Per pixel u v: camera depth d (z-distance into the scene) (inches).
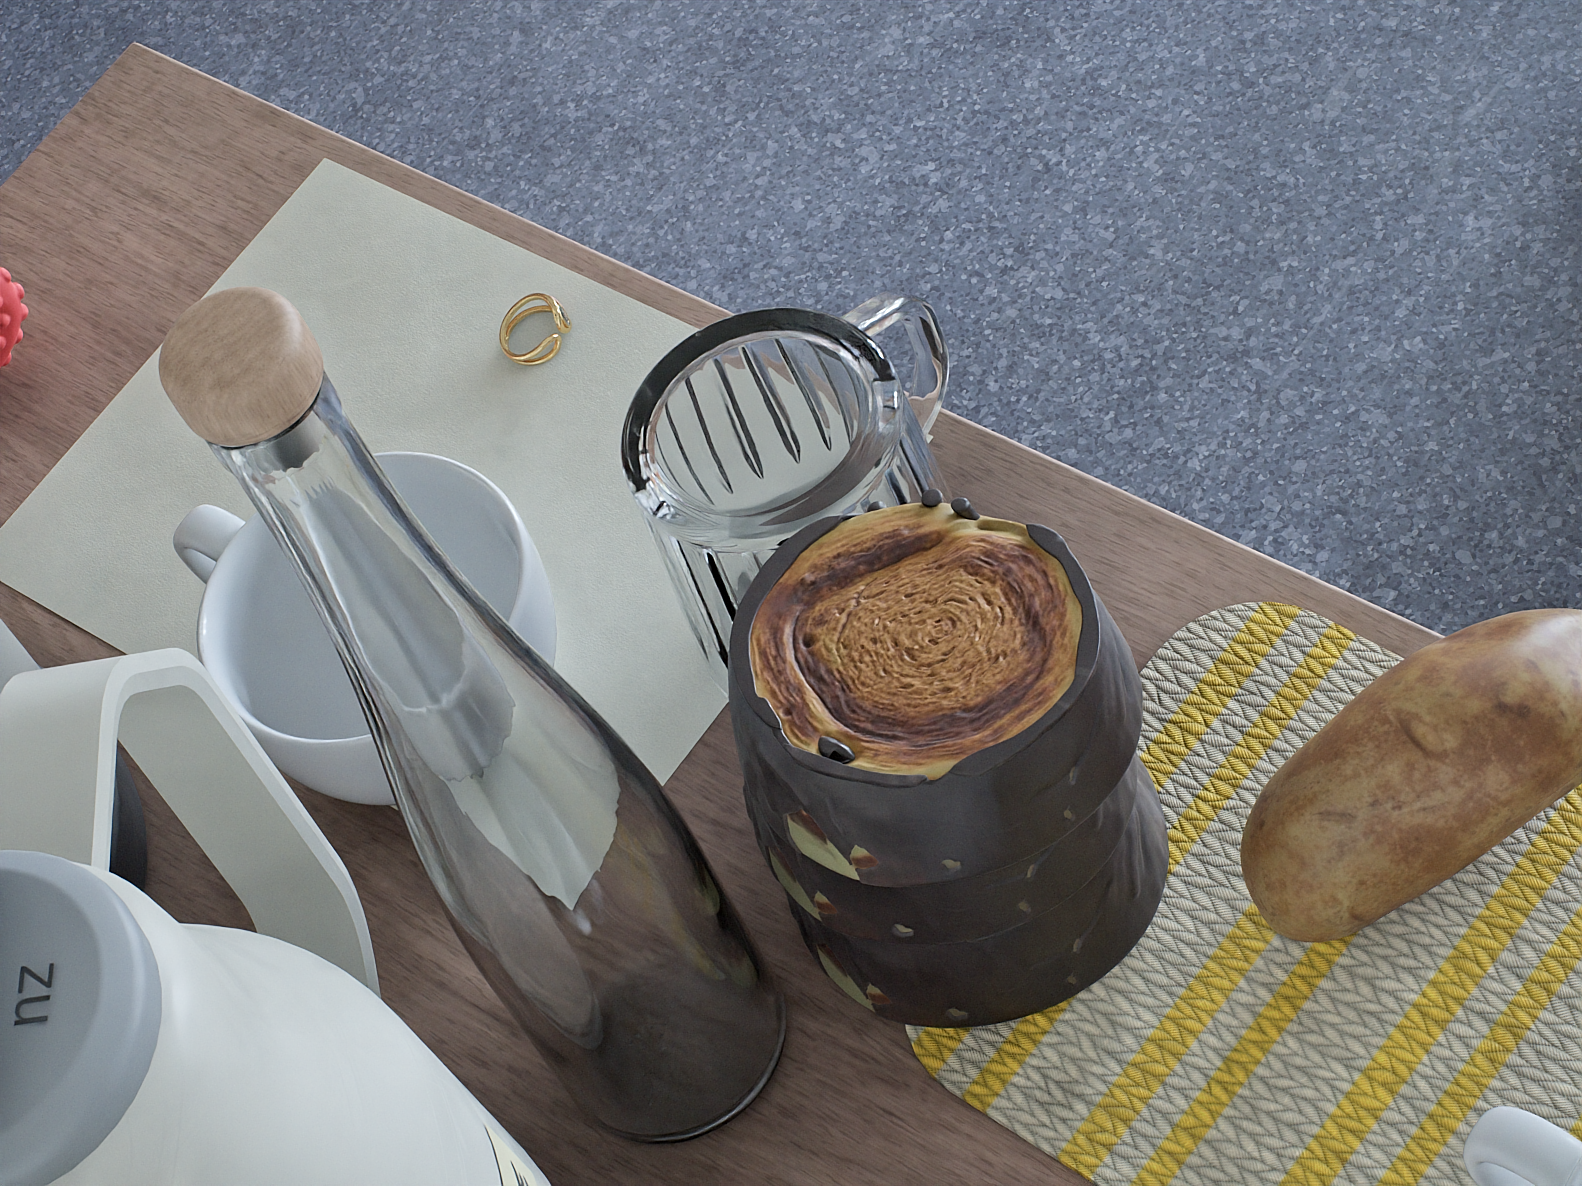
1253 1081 34.79
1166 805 36.68
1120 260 85.48
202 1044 27.21
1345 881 34.14
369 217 44.11
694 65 92.45
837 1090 36.01
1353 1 87.98
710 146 90.80
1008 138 88.43
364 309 43.31
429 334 42.83
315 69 95.91
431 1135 29.35
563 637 39.90
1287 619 37.51
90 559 42.28
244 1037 27.93
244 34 97.33
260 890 34.11
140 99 46.28
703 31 93.02
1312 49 87.49
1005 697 33.32
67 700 29.49
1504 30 86.28
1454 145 84.79
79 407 43.65
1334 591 37.69
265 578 38.91
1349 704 34.73
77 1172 26.52
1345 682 36.92
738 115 91.12
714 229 89.27
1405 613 78.22
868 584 34.52
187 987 27.28
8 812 29.08
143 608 41.67
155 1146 26.77
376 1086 29.07
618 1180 36.09
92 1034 26.50
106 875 28.03
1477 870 35.39
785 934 37.14
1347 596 37.61
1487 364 81.20
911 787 32.97
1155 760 37.00
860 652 33.96
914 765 33.06
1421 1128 34.08
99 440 43.26
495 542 38.86
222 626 38.24
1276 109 86.76
